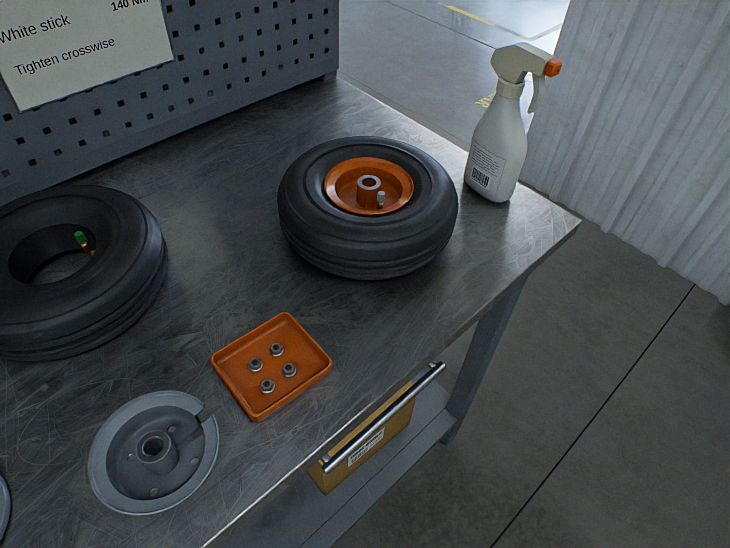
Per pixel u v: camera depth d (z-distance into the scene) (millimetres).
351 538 1267
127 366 569
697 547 1279
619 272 1937
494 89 2859
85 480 483
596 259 1978
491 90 2849
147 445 482
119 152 791
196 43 775
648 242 1973
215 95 856
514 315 1773
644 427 1505
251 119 921
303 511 1121
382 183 738
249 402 544
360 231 616
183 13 732
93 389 548
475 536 1283
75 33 643
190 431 518
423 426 1271
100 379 557
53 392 543
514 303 940
